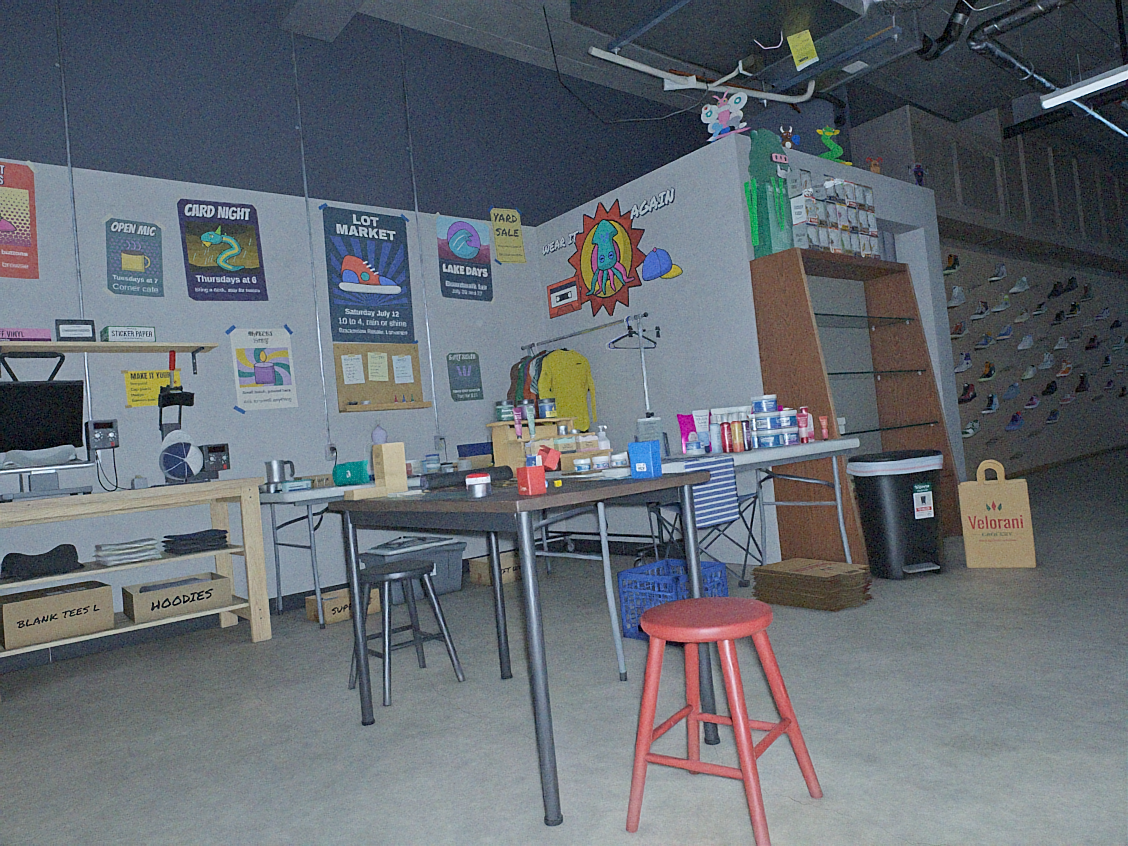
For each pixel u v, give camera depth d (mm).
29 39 4046
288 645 3724
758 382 4527
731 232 4615
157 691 3134
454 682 2849
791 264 4313
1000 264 8117
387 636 2714
